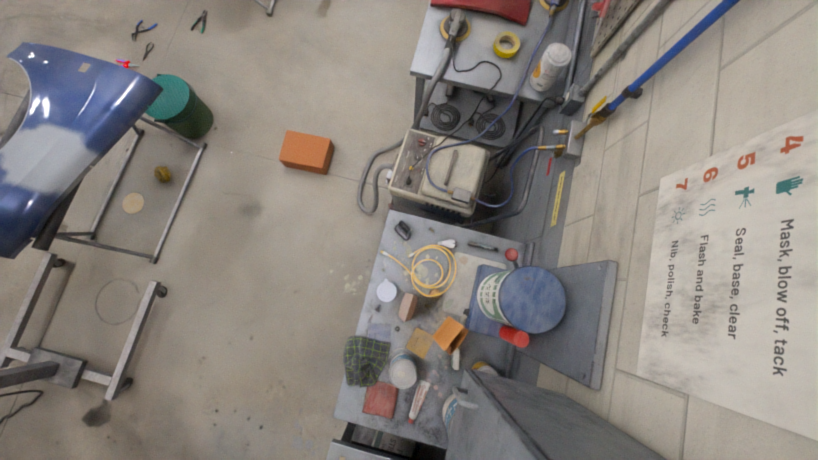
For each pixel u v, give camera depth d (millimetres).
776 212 511
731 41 684
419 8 2834
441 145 1905
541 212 1537
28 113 1710
